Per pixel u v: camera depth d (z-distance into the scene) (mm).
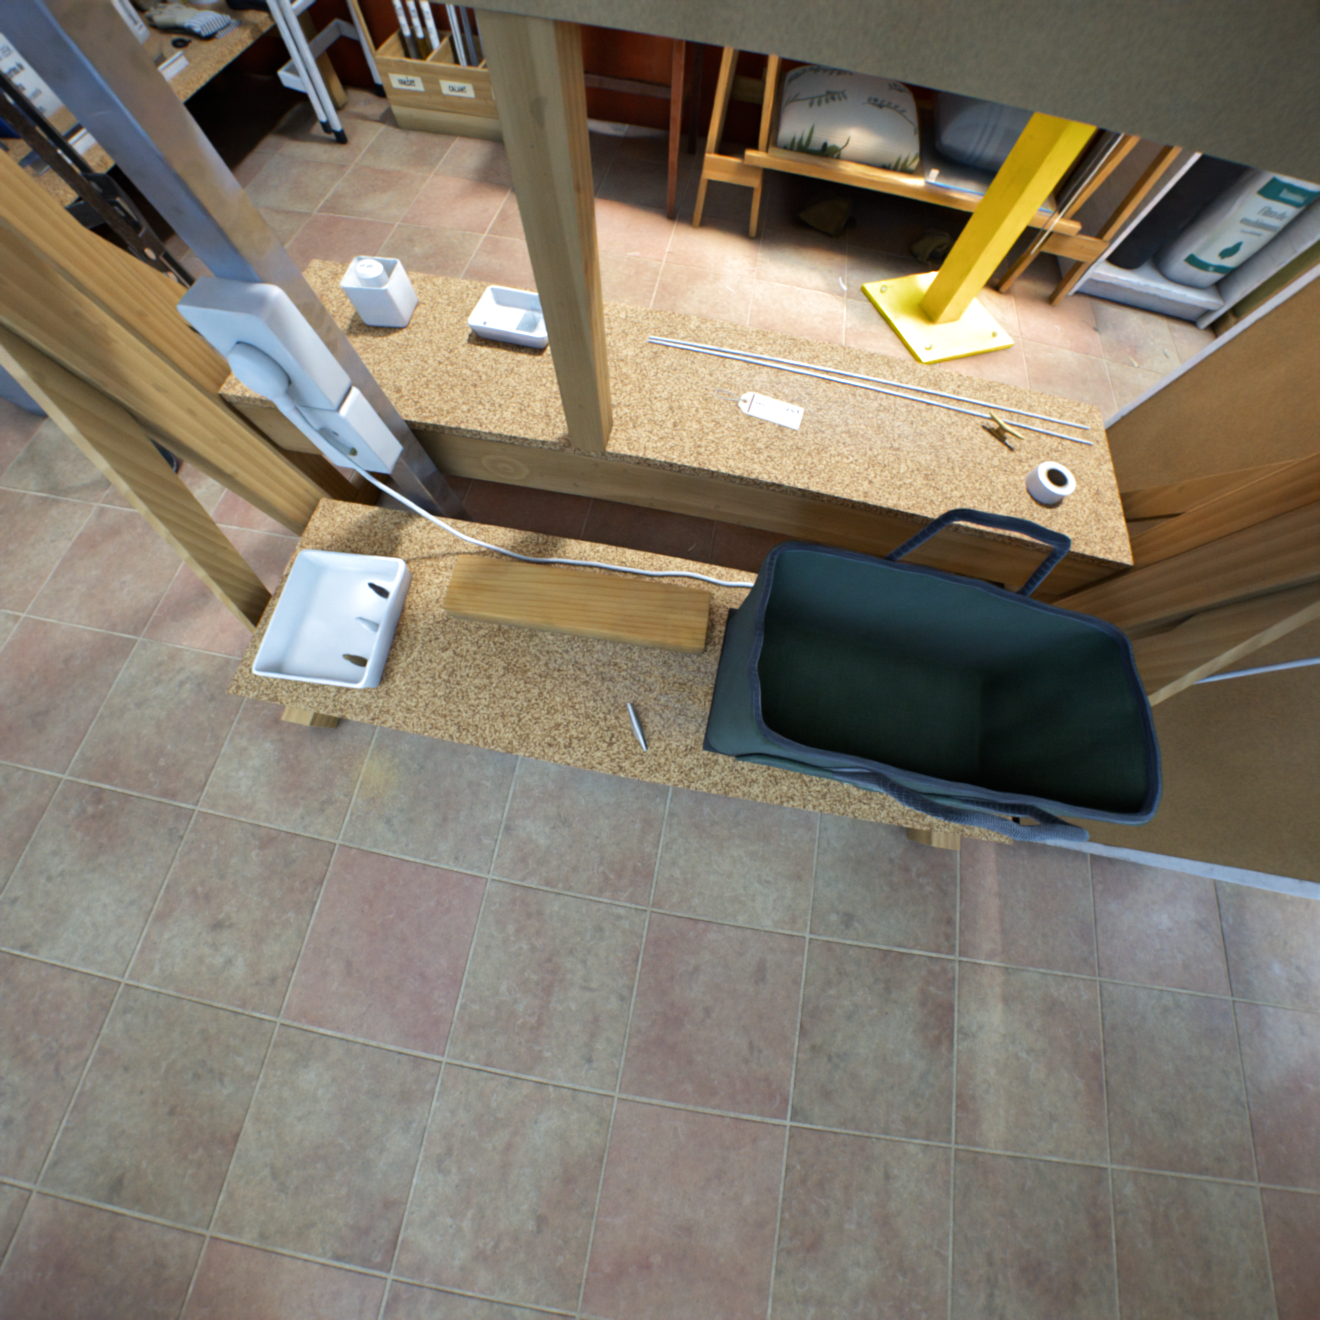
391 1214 486
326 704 464
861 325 992
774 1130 534
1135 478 531
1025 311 1055
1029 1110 553
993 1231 511
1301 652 355
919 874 638
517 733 467
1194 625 337
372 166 1090
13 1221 458
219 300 265
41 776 604
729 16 166
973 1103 553
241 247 254
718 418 491
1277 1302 499
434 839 616
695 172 1153
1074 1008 593
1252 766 375
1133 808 305
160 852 586
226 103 1160
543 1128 522
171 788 612
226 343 288
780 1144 530
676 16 168
